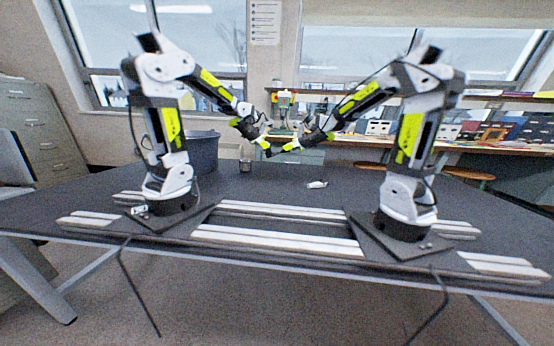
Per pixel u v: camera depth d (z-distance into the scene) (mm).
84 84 1777
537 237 437
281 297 791
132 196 484
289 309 744
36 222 406
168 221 359
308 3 1313
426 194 339
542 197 1093
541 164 1111
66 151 1843
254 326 680
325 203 557
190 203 413
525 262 316
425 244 319
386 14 1303
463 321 730
